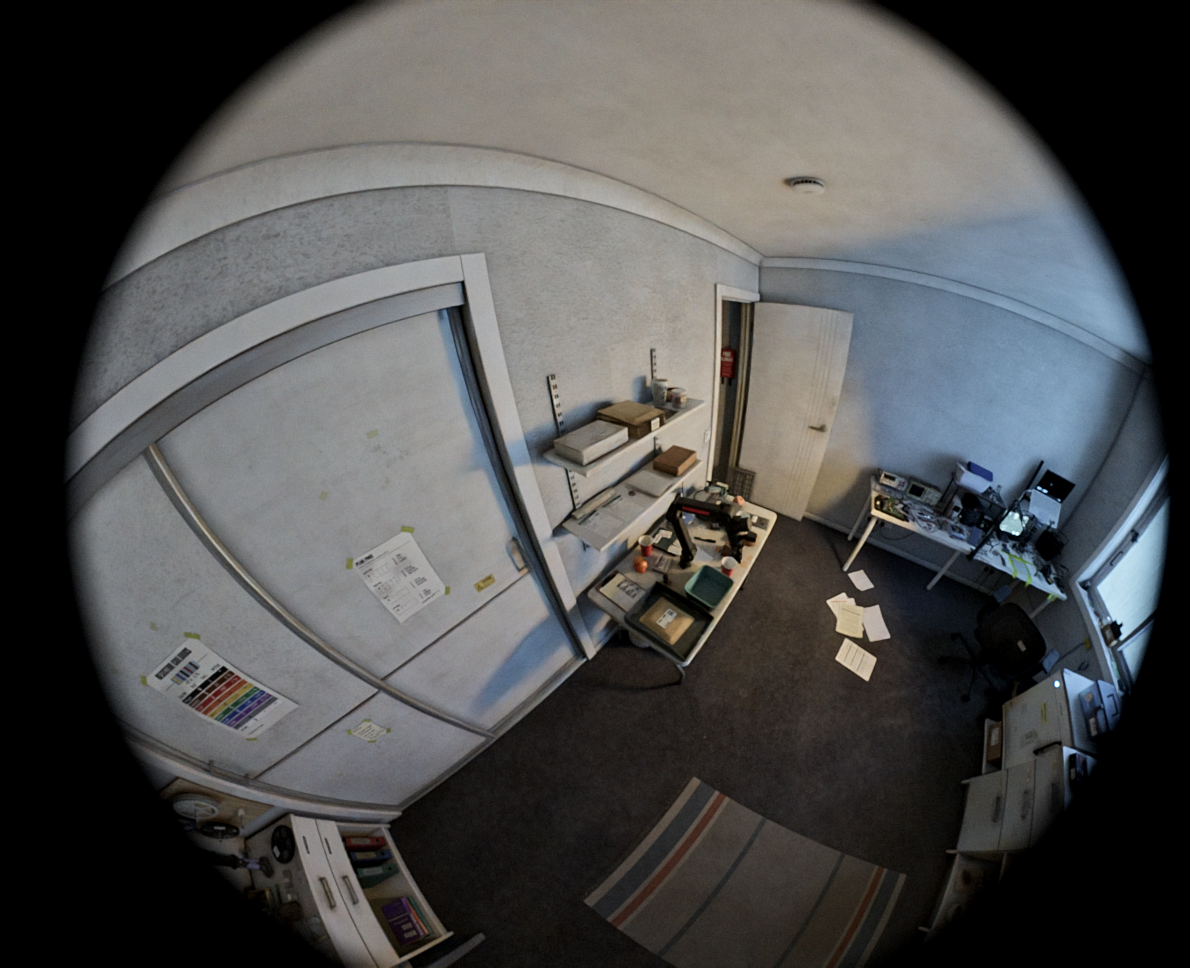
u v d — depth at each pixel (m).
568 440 0.854
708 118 0.290
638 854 0.717
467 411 0.734
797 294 1.701
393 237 0.364
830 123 0.204
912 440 1.555
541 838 0.790
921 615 1.427
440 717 0.904
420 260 0.424
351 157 0.184
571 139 0.371
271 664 0.365
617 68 0.165
